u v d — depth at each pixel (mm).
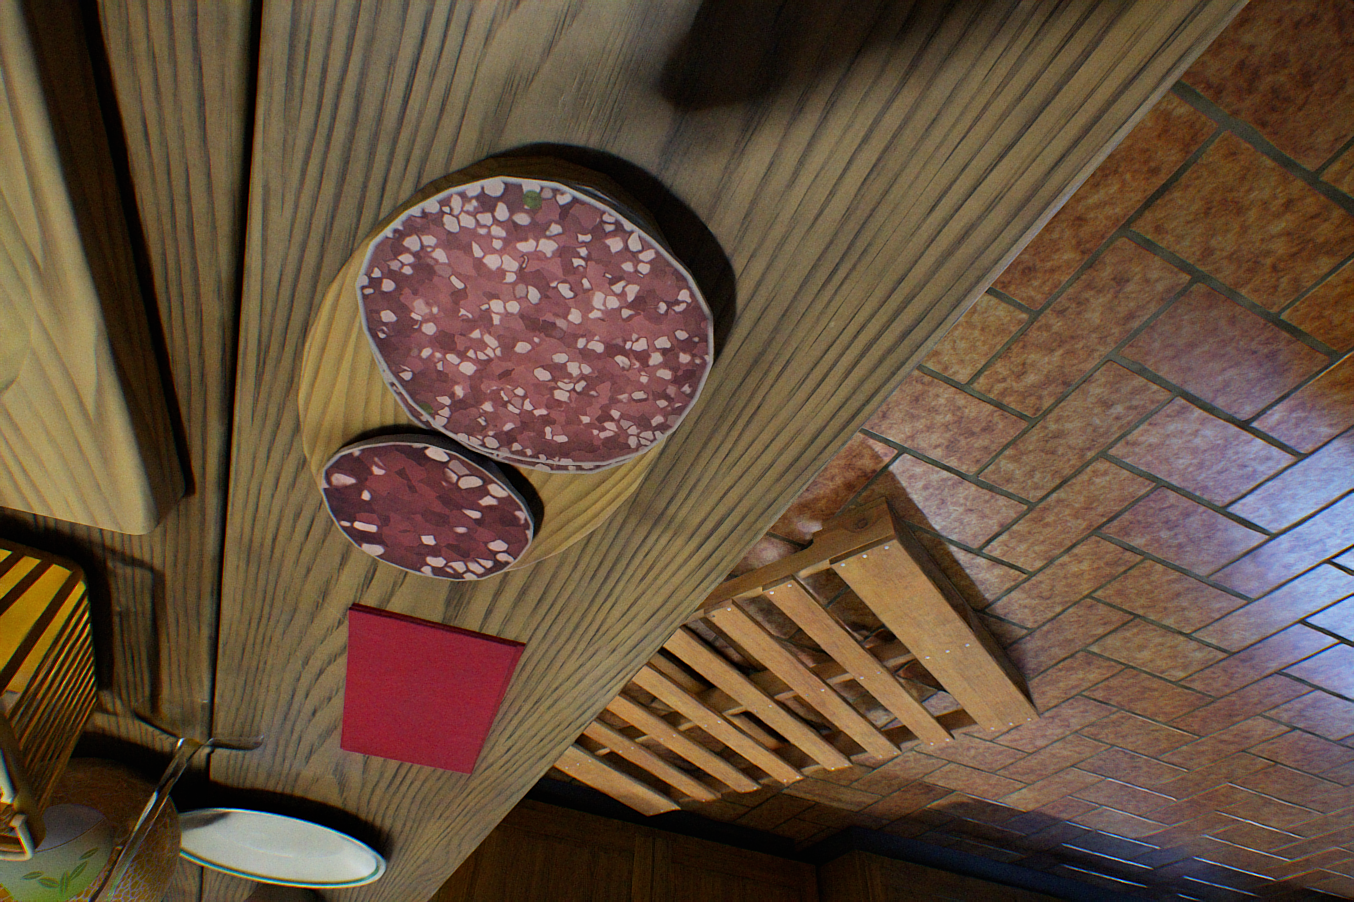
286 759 427
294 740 408
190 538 283
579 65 158
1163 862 2500
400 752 404
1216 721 1810
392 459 211
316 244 191
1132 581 1442
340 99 165
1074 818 2275
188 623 327
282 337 213
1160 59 152
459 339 181
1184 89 826
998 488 1283
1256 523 1310
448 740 390
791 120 164
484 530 231
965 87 157
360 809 478
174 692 375
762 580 1362
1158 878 2613
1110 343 1062
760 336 205
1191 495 1272
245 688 368
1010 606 1520
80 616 292
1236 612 1496
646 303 171
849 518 1322
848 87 158
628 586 289
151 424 225
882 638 1625
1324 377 1085
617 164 173
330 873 546
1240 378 1094
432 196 155
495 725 381
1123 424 1166
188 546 287
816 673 1558
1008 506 1311
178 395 231
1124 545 1372
